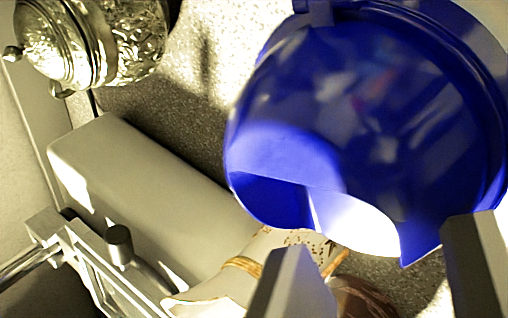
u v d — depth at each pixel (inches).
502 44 4.06
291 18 4.26
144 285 14.85
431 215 3.39
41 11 11.28
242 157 3.96
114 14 11.76
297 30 4.13
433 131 3.28
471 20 3.73
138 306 14.98
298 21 4.20
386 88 3.29
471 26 3.67
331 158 3.26
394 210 3.28
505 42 4.13
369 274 14.65
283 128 3.43
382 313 14.26
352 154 3.20
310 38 3.77
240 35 12.49
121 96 18.99
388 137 3.19
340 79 3.35
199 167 18.01
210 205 15.92
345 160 3.21
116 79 13.26
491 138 3.61
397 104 3.25
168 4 13.75
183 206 15.76
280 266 3.10
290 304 2.78
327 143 3.25
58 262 19.34
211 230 15.13
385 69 3.36
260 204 4.80
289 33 4.35
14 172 23.45
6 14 18.41
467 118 3.43
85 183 16.45
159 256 15.45
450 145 3.33
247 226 15.41
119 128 18.40
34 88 21.29
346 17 3.86
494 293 2.14
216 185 16.72
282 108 3.46
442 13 3.64
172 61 15.24
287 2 10.86
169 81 16.02
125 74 13.05
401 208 3.28
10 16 18.59
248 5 11.71
